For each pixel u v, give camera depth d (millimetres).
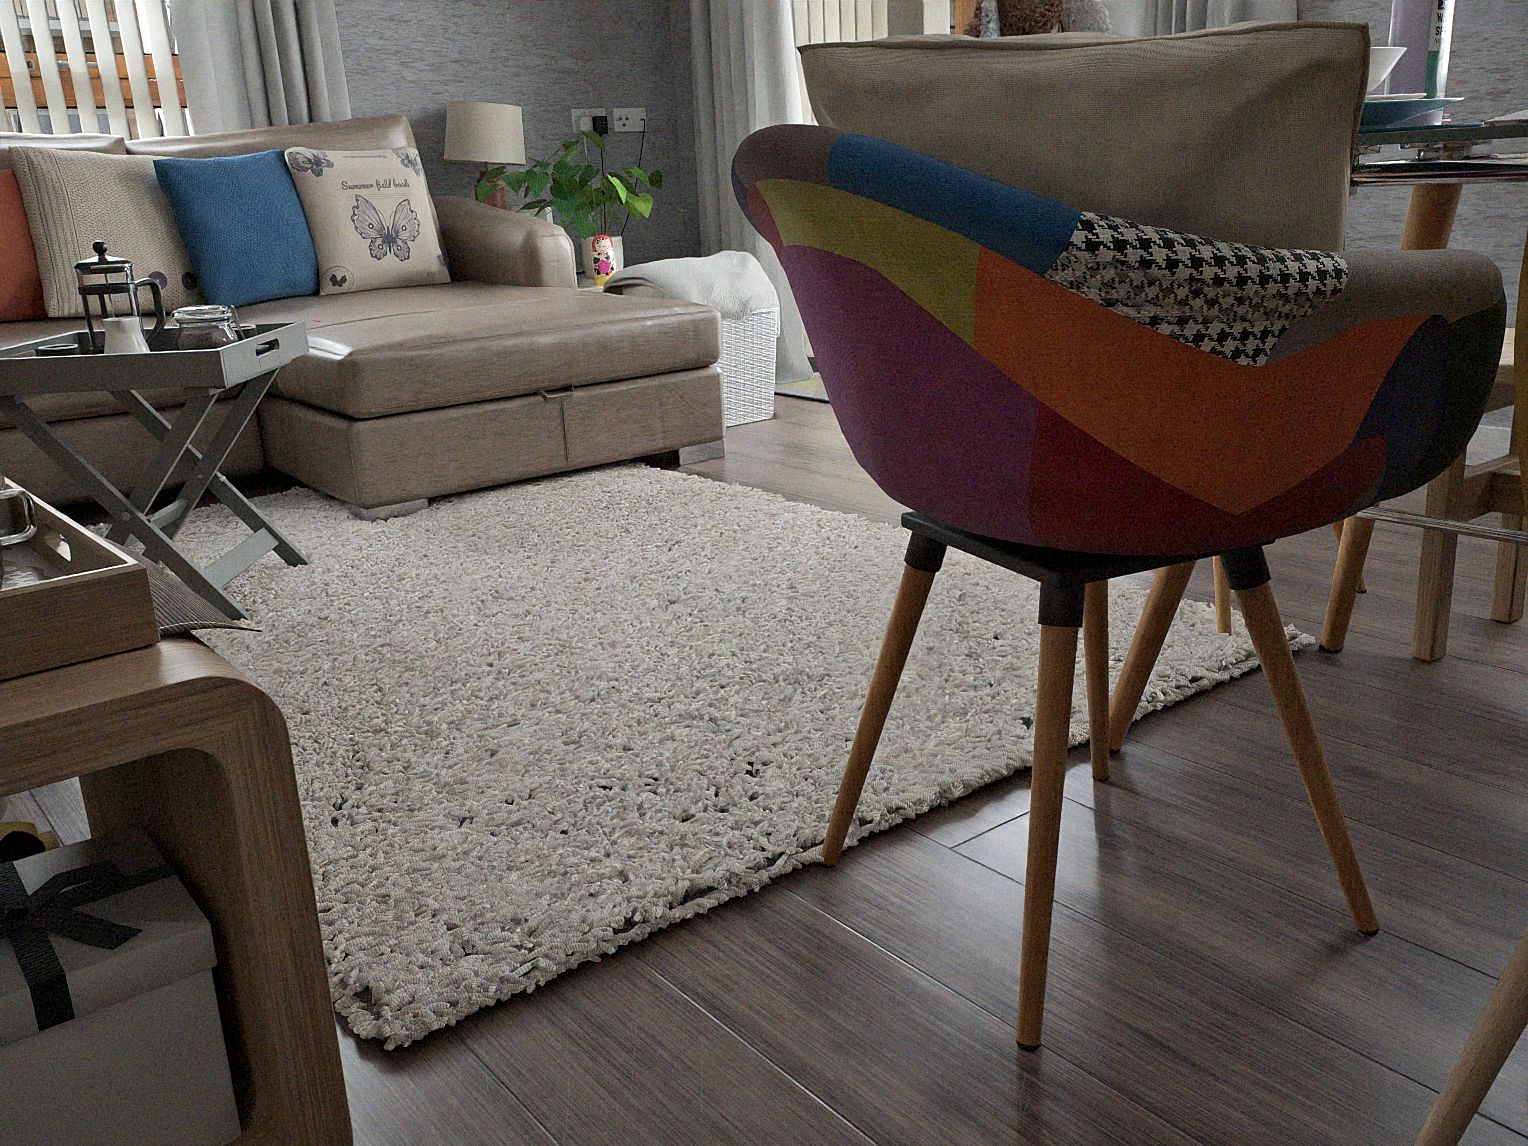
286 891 950
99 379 2264
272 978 957
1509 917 1348
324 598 2502
